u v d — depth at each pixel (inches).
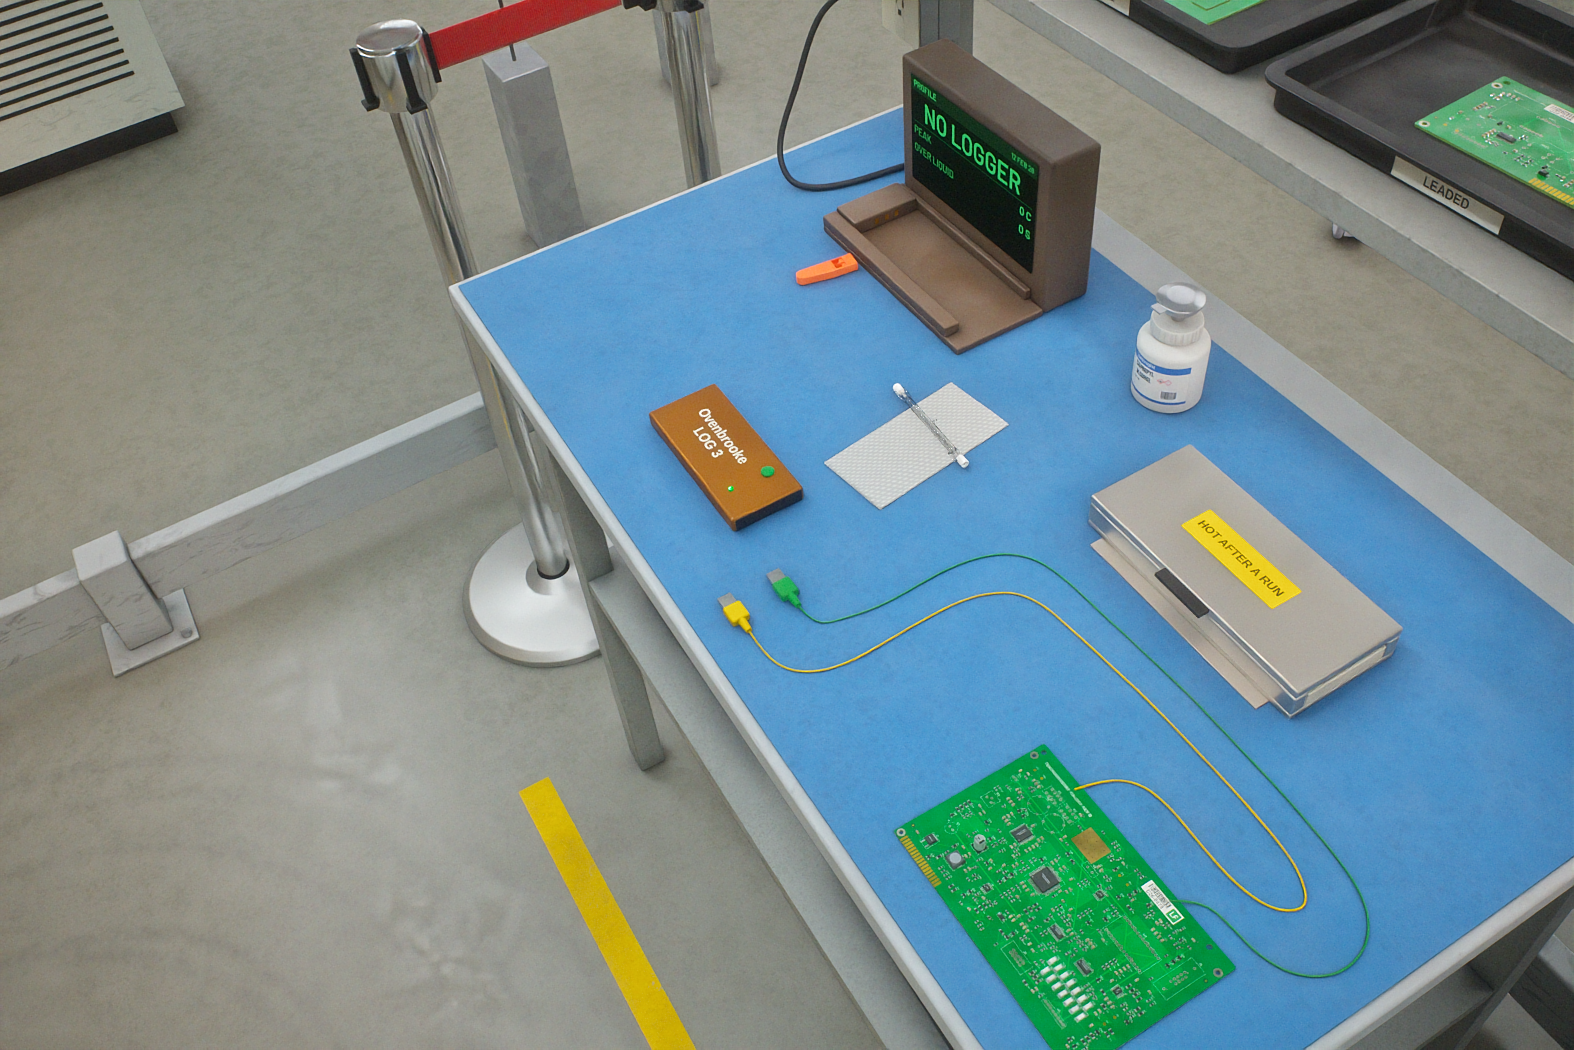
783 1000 70.52
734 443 47.29
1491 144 29.53
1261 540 41.22
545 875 76.72
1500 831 35.57
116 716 87.20
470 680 86.50
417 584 92.41
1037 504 44.90
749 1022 69.91
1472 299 27.18
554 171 110.87
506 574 90.45
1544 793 36.16
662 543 45.33
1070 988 33.87
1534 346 26.31
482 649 88.10
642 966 72.49
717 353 51.53
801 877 55.93
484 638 87.83
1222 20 34.17
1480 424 92.95
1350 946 33.91
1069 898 35.48
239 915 76.75
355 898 76.82
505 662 87.21
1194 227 110.48
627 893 75.49
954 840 36.94
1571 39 31.28
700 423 48.12
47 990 74.65
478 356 74.74
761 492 45.60
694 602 43.50
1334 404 46.79
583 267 55.97
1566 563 41.29
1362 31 31.71
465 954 73.91
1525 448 91.08
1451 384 95.79
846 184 57.87
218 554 90.08
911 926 35.46
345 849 79.03
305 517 91.83
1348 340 99.82
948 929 35.31
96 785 83.70
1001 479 45.81
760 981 71.34
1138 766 37.98
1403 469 44.49
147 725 86.48
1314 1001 33.08
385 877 77.56
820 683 40.93
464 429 94.03
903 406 48.63
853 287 53.41
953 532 44.44
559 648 86.35
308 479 90.17
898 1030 51.26
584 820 78.88
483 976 72.96
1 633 85.30
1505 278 26.85
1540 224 26.36
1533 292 26.50
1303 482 44.43
